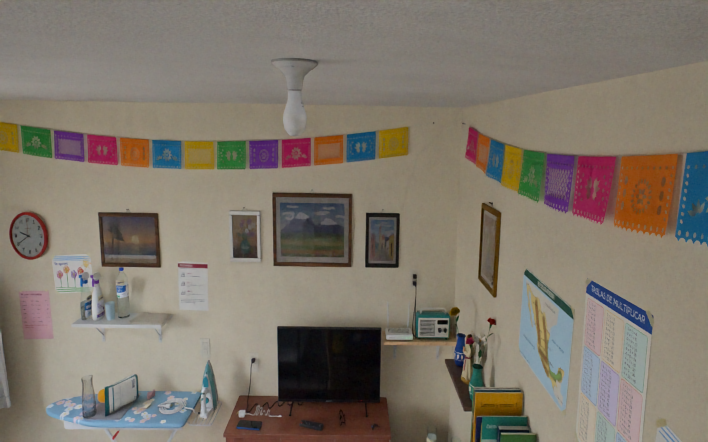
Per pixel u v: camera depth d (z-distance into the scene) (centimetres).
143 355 312.2
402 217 300.5
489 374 228.3
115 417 281.1
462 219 288.4
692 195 90.8
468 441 267.4
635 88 111.6
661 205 99.6
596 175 126.7
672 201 98.3
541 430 165.0
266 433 277.3
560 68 103.8
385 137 291.6
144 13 60.4
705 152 87.8
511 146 199.7
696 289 91.3
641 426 108.0
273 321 309.6
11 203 296.7
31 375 313.4
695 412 91.4
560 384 150.2
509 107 202.6
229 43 81.3
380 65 106.3
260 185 296.6
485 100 216.8
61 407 291.0
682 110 95.6
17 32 74.7
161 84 163.7
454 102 237.9
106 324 289.1
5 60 108.4
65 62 109.6
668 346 99.2
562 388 148.7
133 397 294.9
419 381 316.7
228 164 292.8
